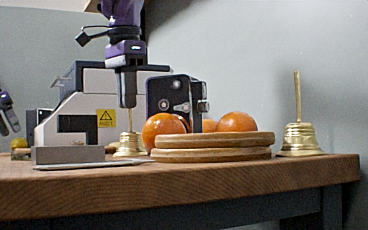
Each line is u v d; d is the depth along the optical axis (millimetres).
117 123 958
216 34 932
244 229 538
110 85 957
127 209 373
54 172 380
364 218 540
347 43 572
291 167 471
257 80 785
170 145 503
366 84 541
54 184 343
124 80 754
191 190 406
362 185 546
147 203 383
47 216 338
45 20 1465
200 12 1006
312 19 640
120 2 731
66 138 898
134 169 403
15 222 342
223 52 903
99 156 548
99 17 1568
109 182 367
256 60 787
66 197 347
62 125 568
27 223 347
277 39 726
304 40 659
